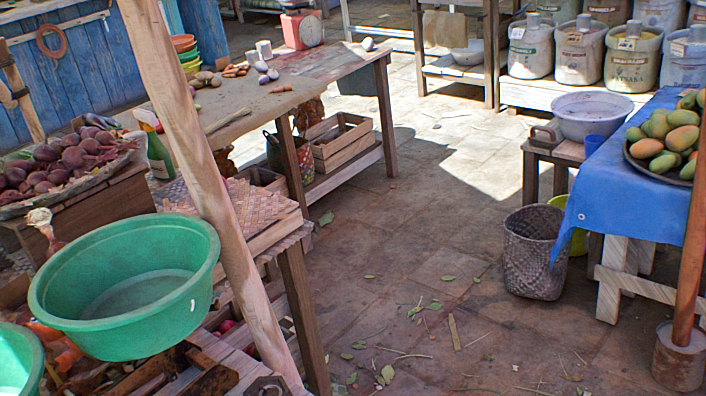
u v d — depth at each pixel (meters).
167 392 1.238
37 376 0.870
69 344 1.238
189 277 1.180
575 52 3.494
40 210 1.500
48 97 4.711
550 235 2.514
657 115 1.854
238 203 1.587
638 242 2.216
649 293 2.086
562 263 2.343
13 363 0.992
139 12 0.948
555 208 2.430
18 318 1.415
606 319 2.268
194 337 1.369
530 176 2.458
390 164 3.401
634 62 3.311
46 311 0.991
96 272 1.151
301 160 2.930
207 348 1.332
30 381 0.861
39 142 2.582
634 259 2.259
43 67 4.630
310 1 3.209
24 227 1.445
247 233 1.457
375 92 3.412
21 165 1.649
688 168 1.681
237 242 1.205
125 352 0.983
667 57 3.222
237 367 1.271
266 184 3.028
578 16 3.545
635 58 3.301
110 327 0.915
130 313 0.923
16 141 4.619
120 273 1.180
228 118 2.521
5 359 0.996
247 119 2.546
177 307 0.977
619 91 3.411
